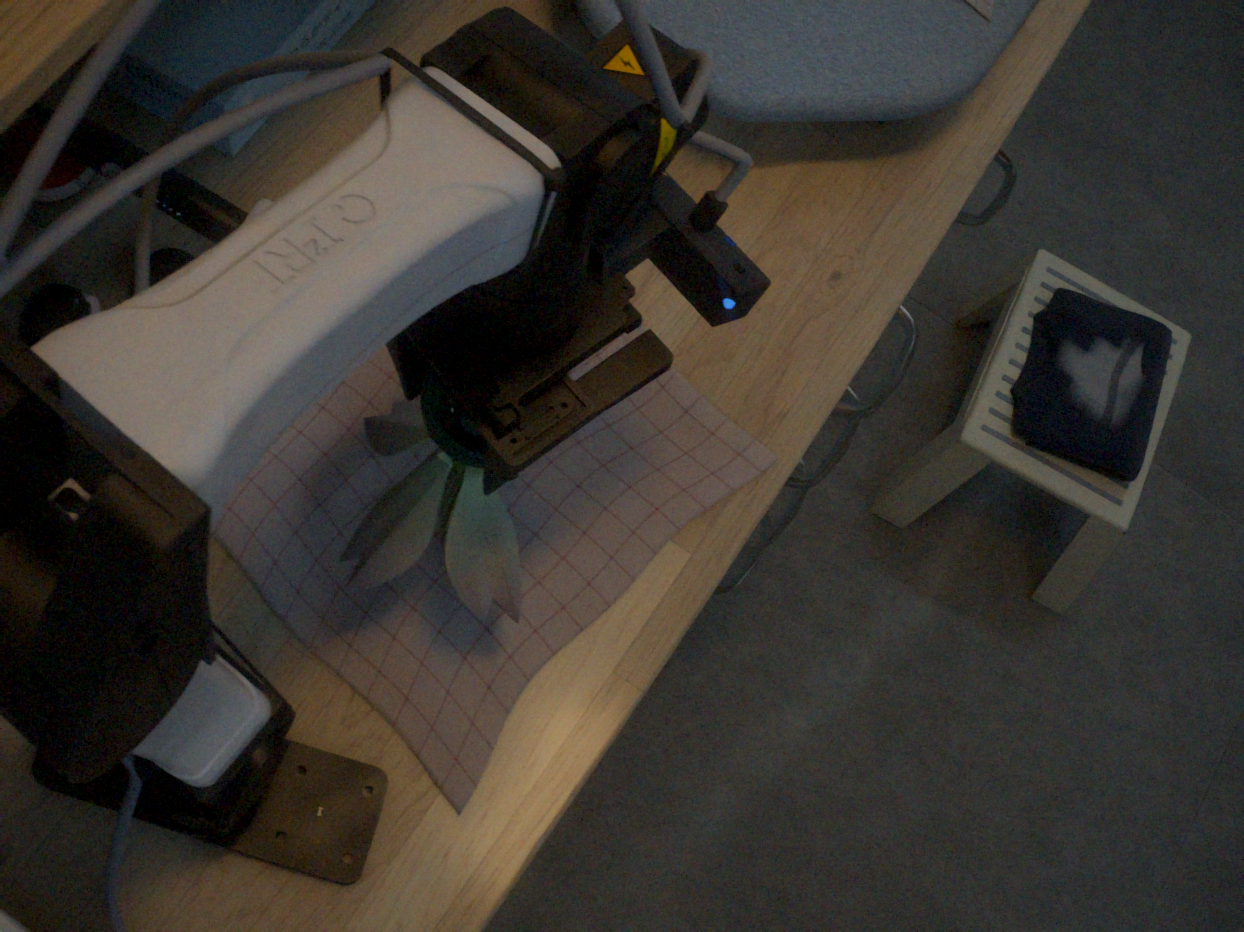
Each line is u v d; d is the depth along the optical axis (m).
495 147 0.456
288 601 0.814
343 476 0.848
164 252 0.811
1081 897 1.680
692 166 0.969
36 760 0.749
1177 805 1.743
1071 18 1.083
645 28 0.456
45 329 0.784
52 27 0.485
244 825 0.755
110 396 0.369
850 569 1.798
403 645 0.816
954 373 1.928
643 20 0.453
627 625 0.841
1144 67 2.210
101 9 0.493
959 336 1.952
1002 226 2.035
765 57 0.909
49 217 0.867
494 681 0.815
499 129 0.457
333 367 0.433
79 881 0.738
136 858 0.748
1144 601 1.844
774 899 1.628
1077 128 2.132
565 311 0.615
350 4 0.947
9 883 0.731
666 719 1.691
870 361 1.915
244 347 0.391
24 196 0.347
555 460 0.872
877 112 0.917
